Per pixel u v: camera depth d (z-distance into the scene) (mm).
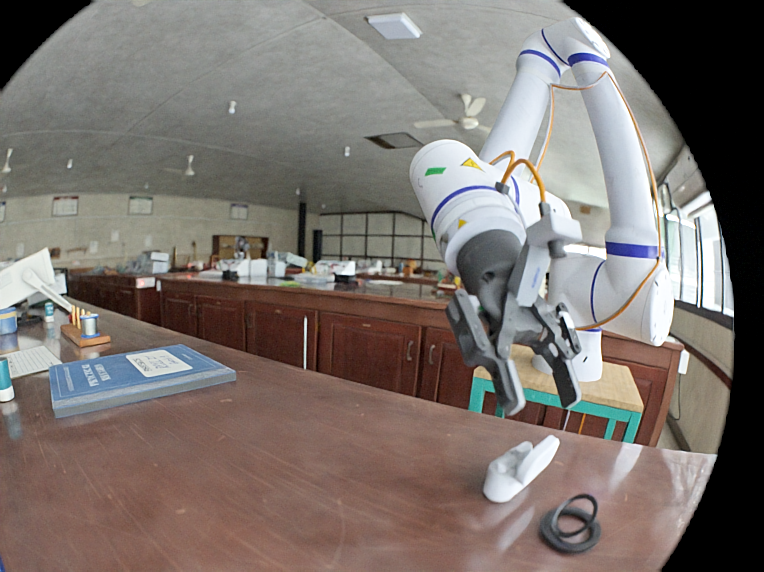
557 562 161
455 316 283
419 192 399
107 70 2067
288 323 2205
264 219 12646
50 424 312
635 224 446
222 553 190
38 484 207
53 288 1358
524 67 495
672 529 126
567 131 2588
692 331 1600
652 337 449
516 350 927
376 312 1841
